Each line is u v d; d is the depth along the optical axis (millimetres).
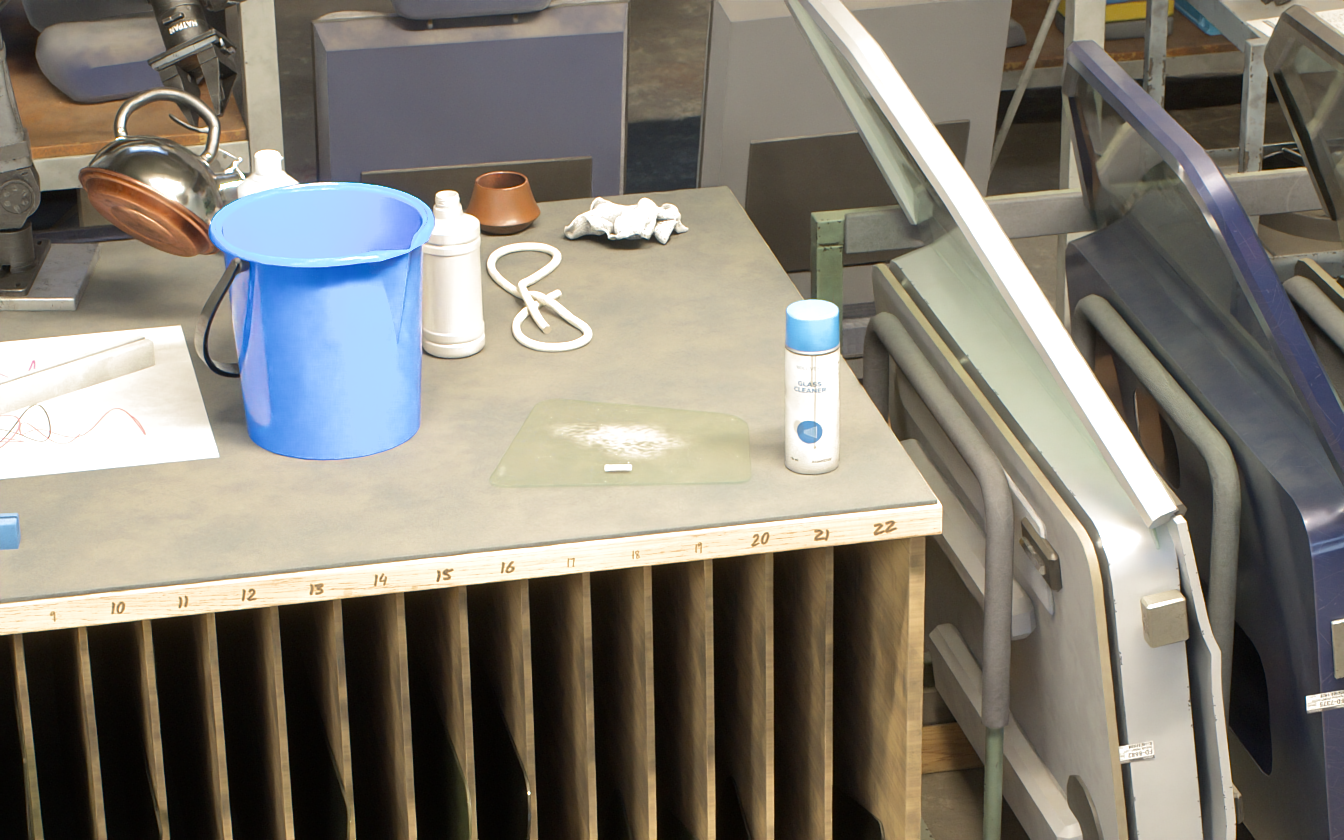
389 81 6017
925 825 5699
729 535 4673
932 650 5750
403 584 4613
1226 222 4631
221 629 5512
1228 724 5778
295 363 4777
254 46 5839
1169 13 8172
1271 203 5881
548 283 5342
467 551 4616
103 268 5418
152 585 4552
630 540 4649
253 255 4708
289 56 8929
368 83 6014
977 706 5545
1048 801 5281
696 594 4880
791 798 5197
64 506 4737
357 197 4913
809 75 6160
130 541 4647
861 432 4890
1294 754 5201
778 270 5370
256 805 5266
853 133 6251
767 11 6073
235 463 4839
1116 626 4910
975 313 5470
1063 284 6313
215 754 4825
